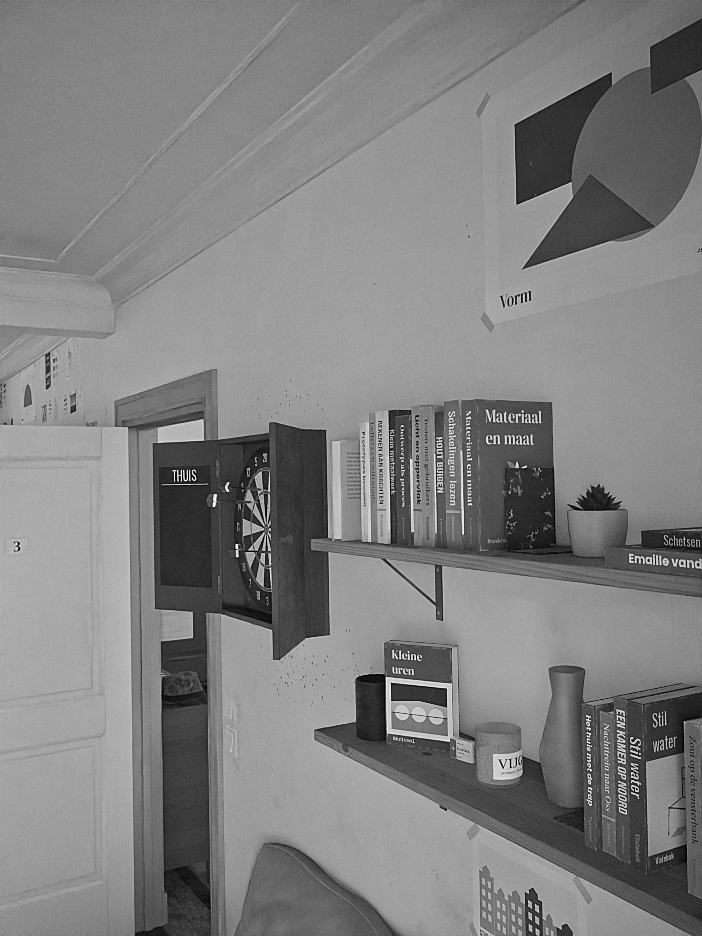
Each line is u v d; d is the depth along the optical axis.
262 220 2.507
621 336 1.366
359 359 2.048
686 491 1.263
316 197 2.226
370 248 2.003
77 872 3.485
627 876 1.086
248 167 2.383
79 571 3.518
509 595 1.597
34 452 3.431
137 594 3.684
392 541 1.593
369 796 2.022
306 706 2.291
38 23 1.664
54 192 2.617
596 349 1.411
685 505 1.265
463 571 1.714
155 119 2.109
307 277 2.271
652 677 1.318
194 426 8.148
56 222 2.913
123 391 3.727
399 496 1.567
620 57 1.363
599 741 1.168
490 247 1.635
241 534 2.523
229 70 1.866
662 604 1.301
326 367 2.186
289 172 2.301
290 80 1.918
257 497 2.426
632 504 1.349
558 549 1.359
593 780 1.167
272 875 2.217
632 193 1.344
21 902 3.369
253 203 2.506
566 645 1.473
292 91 1.972
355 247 2.061
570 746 1.306
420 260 1.833
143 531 3.690
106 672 3.560
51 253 3.296
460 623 1.723
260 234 2.519
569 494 1.465
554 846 1.179
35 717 3.408
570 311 1.460
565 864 1.155
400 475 1.564
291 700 2.366
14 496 3.392
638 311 1.336
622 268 1.362
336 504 1.700
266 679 2.503
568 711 1.320
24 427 3.413
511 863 1.596
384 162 1.950
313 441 2.169
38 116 2.080
